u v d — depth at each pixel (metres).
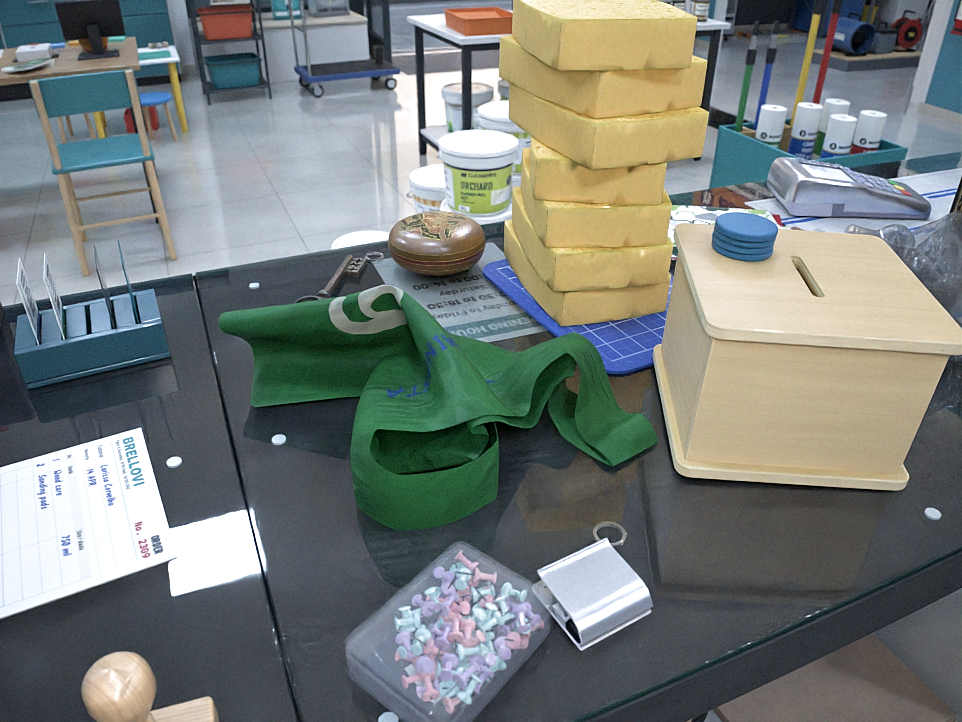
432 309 0.740
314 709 0.381
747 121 5.186
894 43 6.988
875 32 6.901
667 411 0.563
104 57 3.263
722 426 0.498
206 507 0.505
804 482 0.507
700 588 0.449
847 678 1.049
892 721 0.990
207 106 5.464
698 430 0.501
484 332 0.703
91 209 3.716
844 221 0.920
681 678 0.397
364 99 5.618
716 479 0.532
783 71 6.696
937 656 1.029
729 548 0.476
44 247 3.324
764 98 2.962
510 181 2.204
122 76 2.779
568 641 0.417
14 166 4.318
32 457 0.547
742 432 0.499
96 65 3.126
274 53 5.988
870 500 0.513
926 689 1.030
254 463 0.544
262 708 0.380
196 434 0.572
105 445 0.542
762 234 0.513
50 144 2.790
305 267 0.821
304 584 0.450
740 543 0.480
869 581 0.452
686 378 0.529
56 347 0.596
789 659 0.431
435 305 0.747
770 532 0.488
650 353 0.650
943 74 5.300
